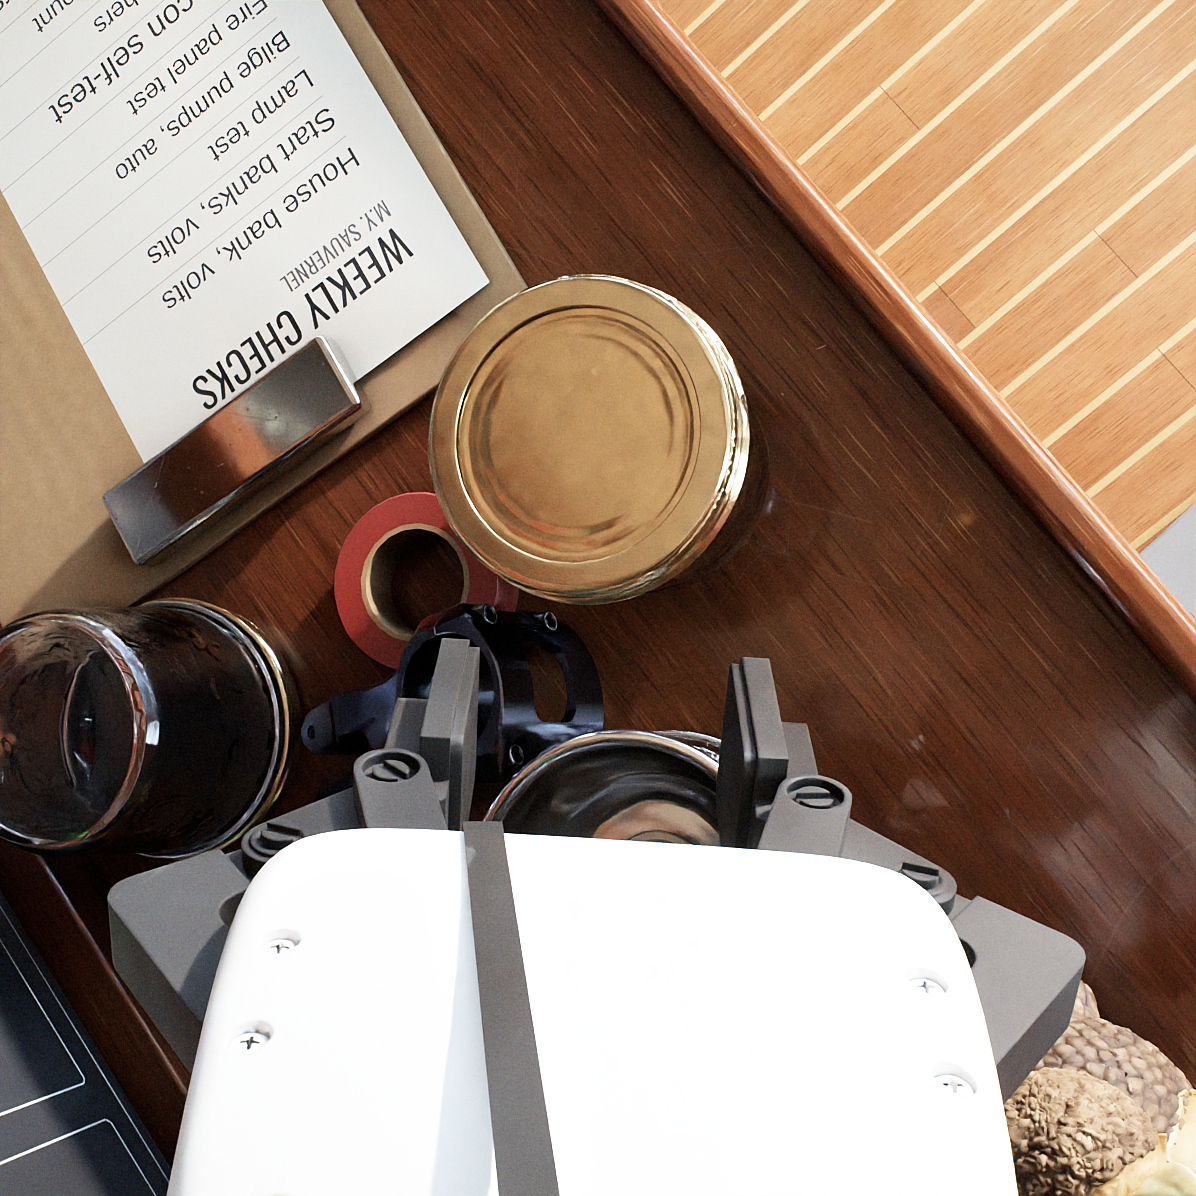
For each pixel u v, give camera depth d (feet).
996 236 4.439
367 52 1.750
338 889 0.690
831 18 4.617
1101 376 4.333
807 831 0.804
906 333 1.497
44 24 1.884
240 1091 0.575
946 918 0.719
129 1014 1.695
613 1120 0.556
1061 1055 1.325
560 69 1.691
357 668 1.732
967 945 0.769
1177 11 4.317
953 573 1.537
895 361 1.565
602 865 0.718
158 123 1.826
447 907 0.676
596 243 1.669
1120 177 4.343
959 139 4.484
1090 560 1.437
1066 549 1.453
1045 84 4.417
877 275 1.510
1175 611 1.413
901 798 1.542
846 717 1.563
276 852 0.786
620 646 1.639
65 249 1.861
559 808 1.559
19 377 1.874
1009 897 1.506
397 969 0.634
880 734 1.552
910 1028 0.627
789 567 1.588
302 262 1.757
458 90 1.727
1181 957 1.456
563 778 1.527
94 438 1.837
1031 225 4.411
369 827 0.783
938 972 0.666
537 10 1.703
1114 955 1.475
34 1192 1.472
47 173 1.874
